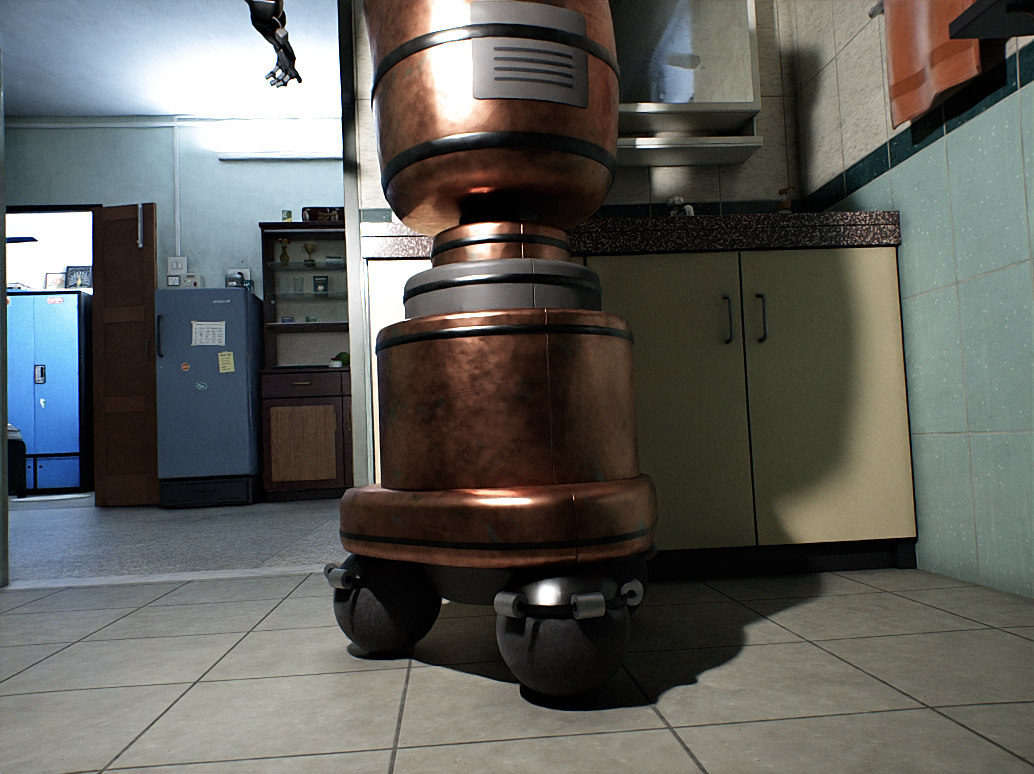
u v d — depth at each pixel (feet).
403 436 3.477
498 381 3.287
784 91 7.332
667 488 5.511
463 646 4.044
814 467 5.608
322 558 7.584
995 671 3.284
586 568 3.121
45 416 24.766
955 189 5.107
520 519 3.037
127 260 17.259
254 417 16.143
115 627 4.869
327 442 16.299
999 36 3.927
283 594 5.742
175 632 4.667
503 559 3.051
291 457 16.220
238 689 3.491
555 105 3.431
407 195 3.682
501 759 2.599
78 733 3.013
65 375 24.896
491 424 3.278
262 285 17.801
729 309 5.520
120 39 14.542
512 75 3.365
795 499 5.582
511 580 3.191
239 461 15.572
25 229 26.157
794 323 5.664
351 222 6.945
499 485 3.261
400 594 3.773
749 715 2.903
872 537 5.611
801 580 5.431
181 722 3.087
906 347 5.721
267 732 2.940
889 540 5.752
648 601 4.938
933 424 5.436
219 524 11.744
